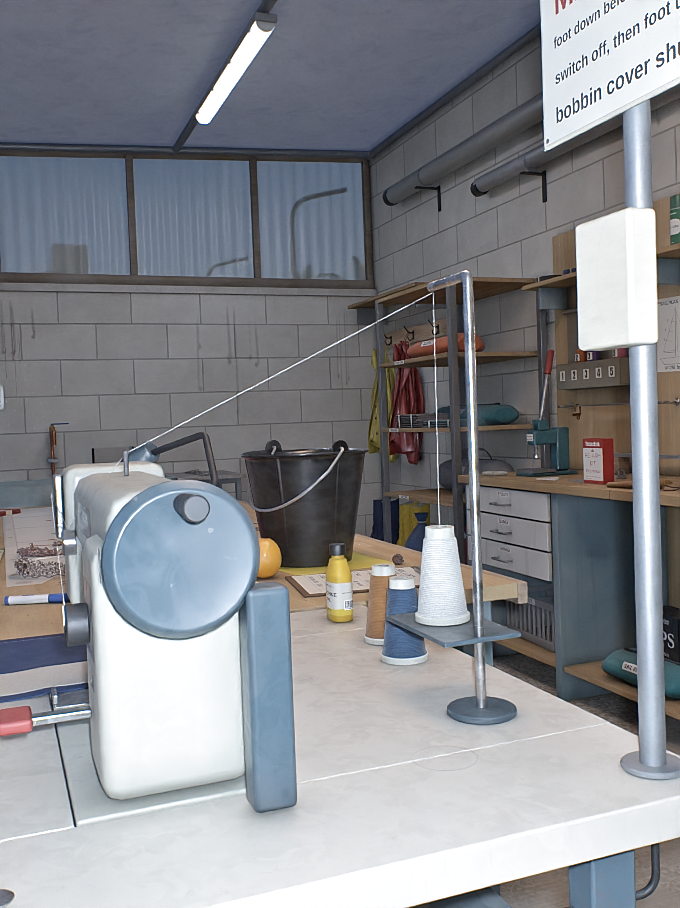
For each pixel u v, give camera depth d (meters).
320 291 6.161
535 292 4.485
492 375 4.912
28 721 0.800
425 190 5.550
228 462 5.967
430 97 5.222
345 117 5.393
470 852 0.709
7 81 4.396
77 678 1.209
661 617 0.835
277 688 0.773
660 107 3.597
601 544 3.538
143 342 5.746
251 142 5.780
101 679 0.796
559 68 0.898
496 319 4.844
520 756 0.889
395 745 0.931
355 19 4.020
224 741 0.829
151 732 0.804
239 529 0.762
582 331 0.844
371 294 6.300
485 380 4.985
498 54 4.600
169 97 4.839
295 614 1.577
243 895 0.647
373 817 0.766
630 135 0.818
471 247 5.057
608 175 3.917
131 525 0.729
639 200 0.816
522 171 4.303
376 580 1.350
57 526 1.164
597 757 0.879
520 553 3.685
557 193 4.272
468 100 5.008
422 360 4.481
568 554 3.483
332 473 2.037
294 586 1.827
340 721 1.011
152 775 0.806
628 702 3.453
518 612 4.067
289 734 0.778
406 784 0.832
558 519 3.462
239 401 5.985
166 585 0.743
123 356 5.702
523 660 4.091
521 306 4.610
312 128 5.558
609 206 3.921
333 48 4.320
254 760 0.770
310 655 1.299
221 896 0.647
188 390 5.859
